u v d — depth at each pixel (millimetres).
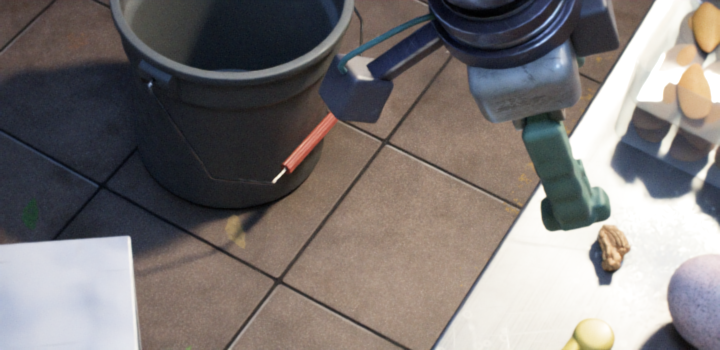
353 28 2152
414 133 2021
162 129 1806
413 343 1789
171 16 1928
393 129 2025
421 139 2015
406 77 2093
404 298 1833
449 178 1972
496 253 848
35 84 2029
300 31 1948
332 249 1876
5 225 1859
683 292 783
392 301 1829
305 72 1714
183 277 1827
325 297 1825
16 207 1880
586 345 787
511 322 815
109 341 974
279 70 1667
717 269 779
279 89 1706
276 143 1810
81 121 1989
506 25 572
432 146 2008
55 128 1977
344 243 1884
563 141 625
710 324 772
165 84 1673
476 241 1903
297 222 1901
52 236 1853
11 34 2091
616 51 2166
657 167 903
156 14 1894
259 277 1837
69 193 1903
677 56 921
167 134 1806
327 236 1890
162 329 1772
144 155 1908
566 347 789
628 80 953
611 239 849
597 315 823
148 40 1908
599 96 940
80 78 2043
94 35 2103
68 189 1907
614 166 900
